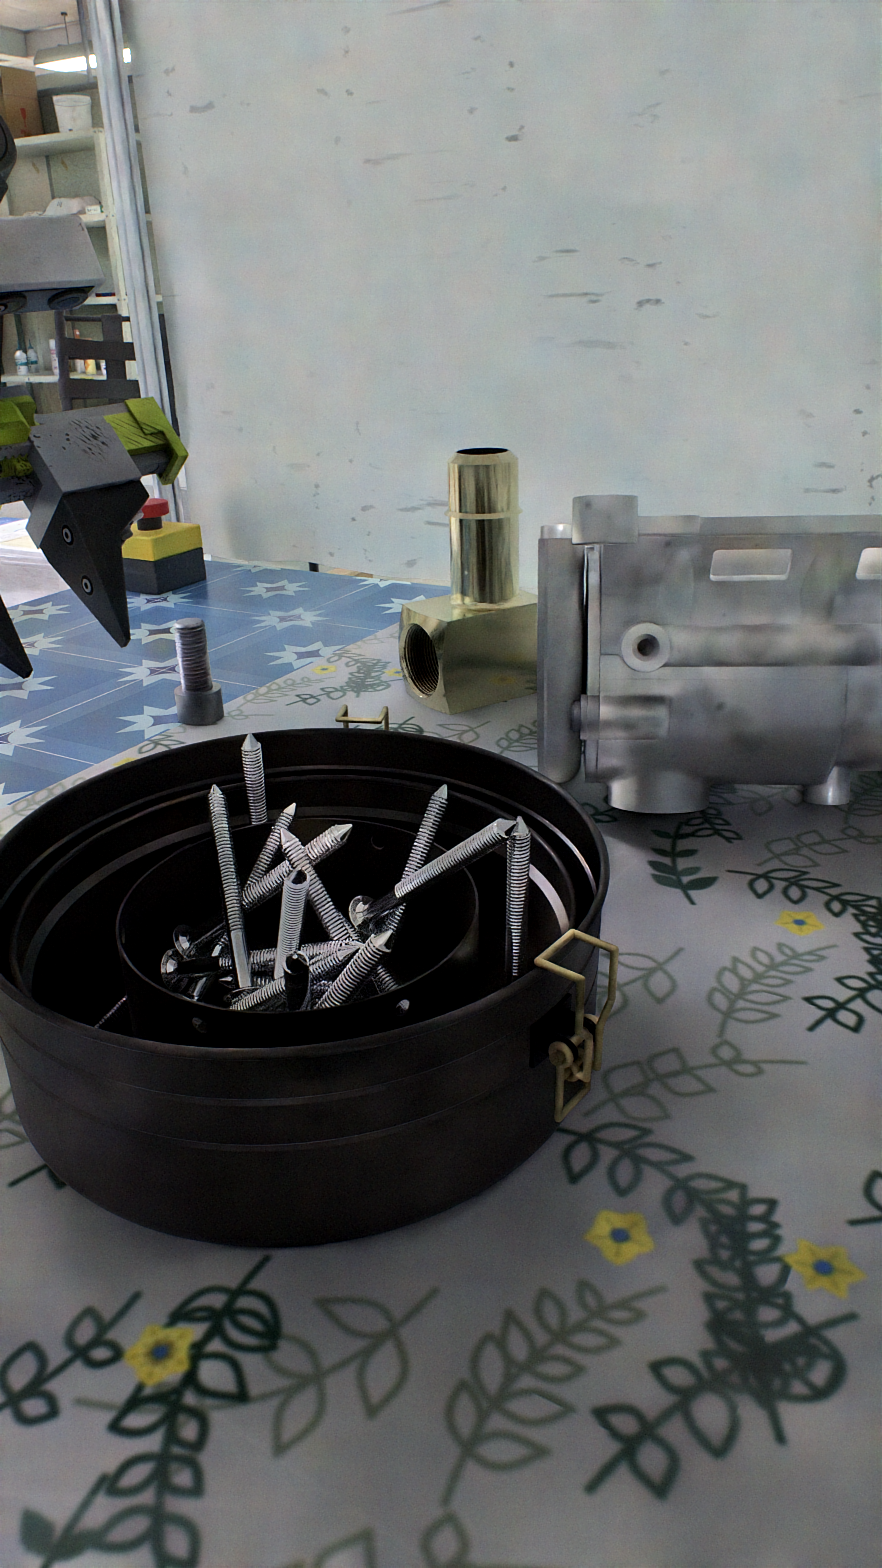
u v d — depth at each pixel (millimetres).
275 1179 308
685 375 871
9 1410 281
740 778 551
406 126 911
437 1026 296
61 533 452
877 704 517
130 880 448
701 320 847
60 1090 318
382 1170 313
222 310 1073
